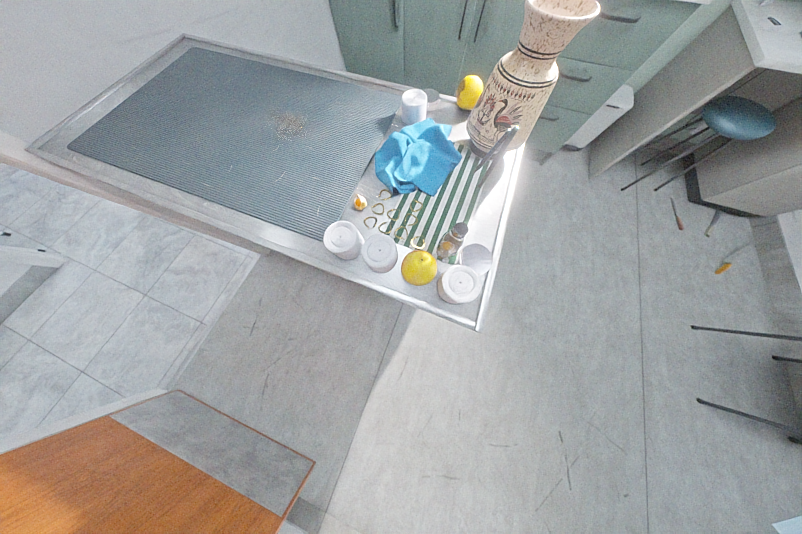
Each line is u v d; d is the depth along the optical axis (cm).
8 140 43.1
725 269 116.5
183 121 47.8
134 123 47.8
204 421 88.9
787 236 115.1
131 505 56.3
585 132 139.5
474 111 36.8
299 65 55.9
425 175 41.0
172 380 102.6
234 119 47.8
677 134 141.5
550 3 26.0
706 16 96.7
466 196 39.6
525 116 32.0
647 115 114.2
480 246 33.6
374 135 45.4
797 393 96.6
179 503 60.3
